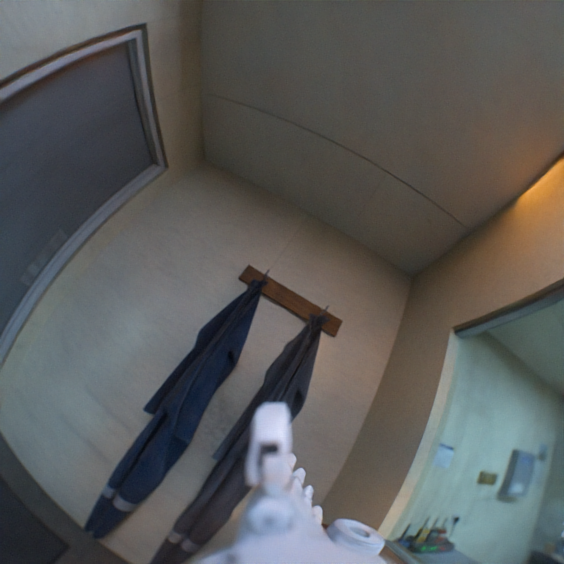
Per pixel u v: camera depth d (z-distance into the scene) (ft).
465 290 2.757
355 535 1.153
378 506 1.732
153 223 4.036
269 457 0.272
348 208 4.326
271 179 4.682
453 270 3.305
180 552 1.455
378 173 3.407
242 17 2.002
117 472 1.815
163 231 4.011
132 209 3.832
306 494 0.506
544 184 1.708
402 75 2.026
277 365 3.072
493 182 2.406
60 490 1.536
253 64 2.694
